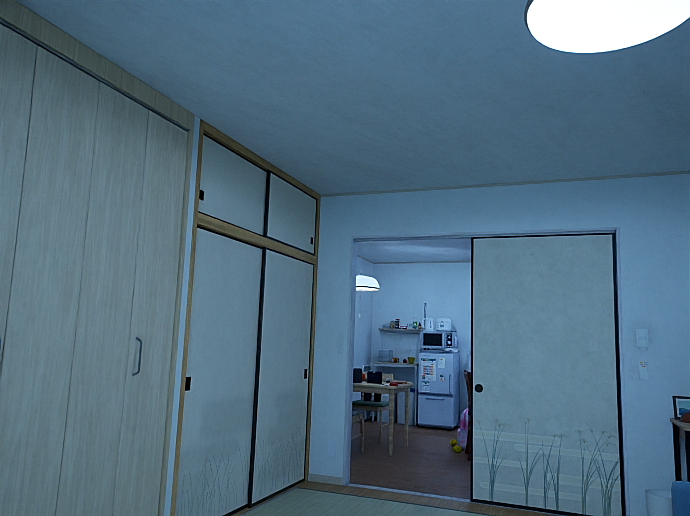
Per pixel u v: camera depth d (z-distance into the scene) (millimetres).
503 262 4446
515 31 2360
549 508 4101
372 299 9091
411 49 2527
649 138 3480
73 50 2543
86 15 2371
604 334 4128
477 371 4402
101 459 2672
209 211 3546
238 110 3267
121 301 2798
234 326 3793
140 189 2934
